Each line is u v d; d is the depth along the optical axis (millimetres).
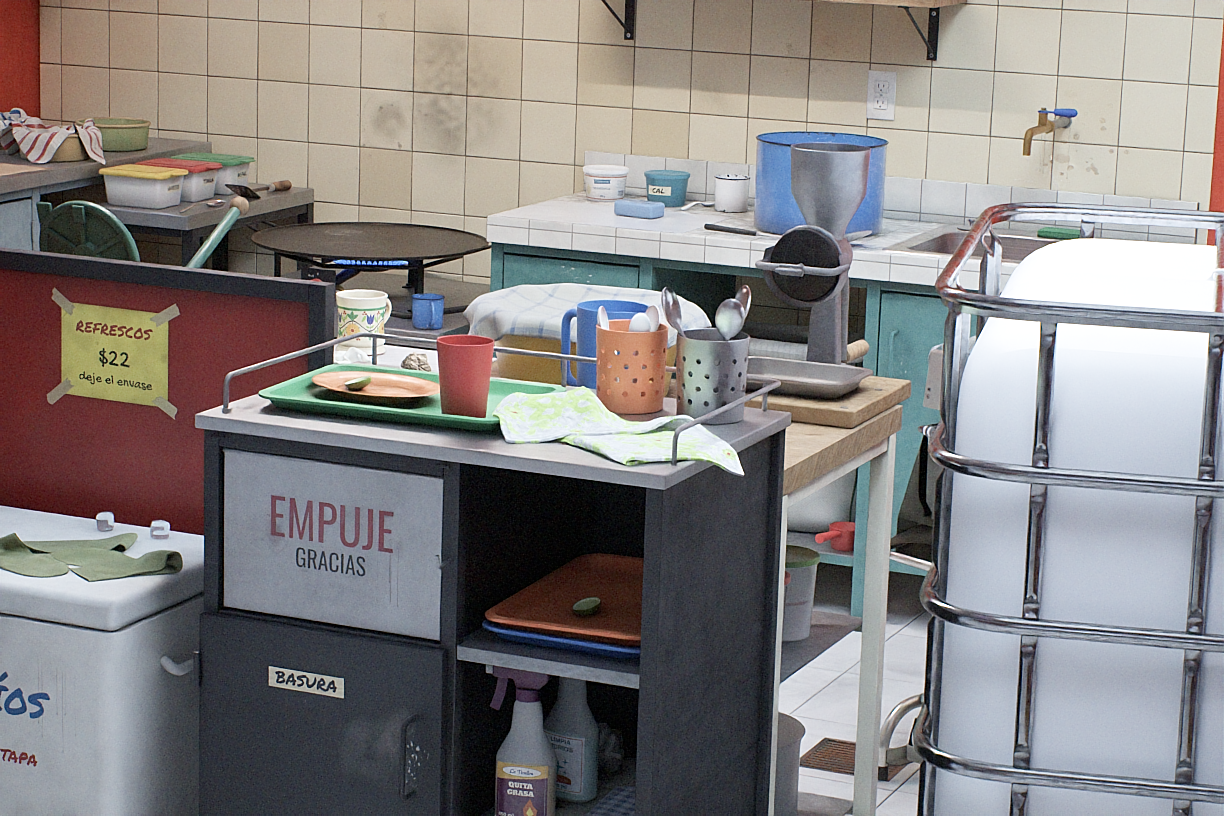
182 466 4656
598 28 7260
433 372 4338
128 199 7211
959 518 4048
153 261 7912
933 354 5369
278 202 7495
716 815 4201
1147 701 3979
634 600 4184
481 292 7350
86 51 7881
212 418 4092
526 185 7417
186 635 4370
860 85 7010
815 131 7076
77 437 4729
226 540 4142
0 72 7794
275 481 4092
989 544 4000
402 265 6996
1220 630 3939
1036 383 3914
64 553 4376
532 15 7327
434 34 7448
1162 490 3884
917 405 6512
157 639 4296
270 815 4162
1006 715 4028
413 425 4075
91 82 7892
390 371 4348
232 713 4159
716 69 7152
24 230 7047
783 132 6865
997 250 4736
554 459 3894
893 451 4804
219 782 4190
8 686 4279
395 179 7567
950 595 4089
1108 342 3943
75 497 4751
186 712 4395
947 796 4117
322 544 4079
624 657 3969
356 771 4090
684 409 4156
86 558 4377
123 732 4240
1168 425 3901
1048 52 6809
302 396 4228
